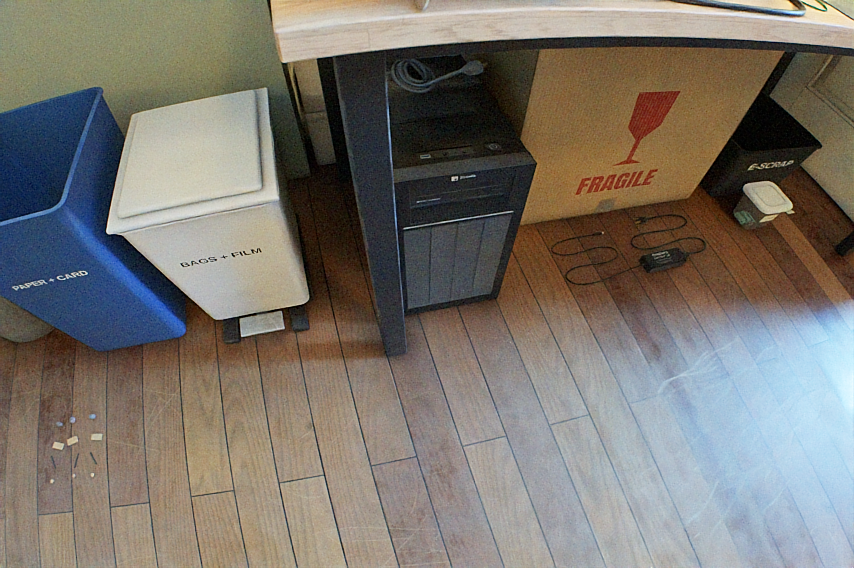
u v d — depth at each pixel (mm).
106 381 929
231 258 791
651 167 1089
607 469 863
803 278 1131
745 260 1156
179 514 789
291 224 926
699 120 965
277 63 935
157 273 896
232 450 865
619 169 1068
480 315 1047
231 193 665
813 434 894
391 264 662
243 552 759
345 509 814
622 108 883
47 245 616
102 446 850
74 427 867
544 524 806
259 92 824
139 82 874
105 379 931
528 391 952
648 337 1025
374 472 854
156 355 969
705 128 995
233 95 797
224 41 852
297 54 307
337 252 1133
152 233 674
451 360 986
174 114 768
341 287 1078
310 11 303
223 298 907
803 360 996
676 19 341
